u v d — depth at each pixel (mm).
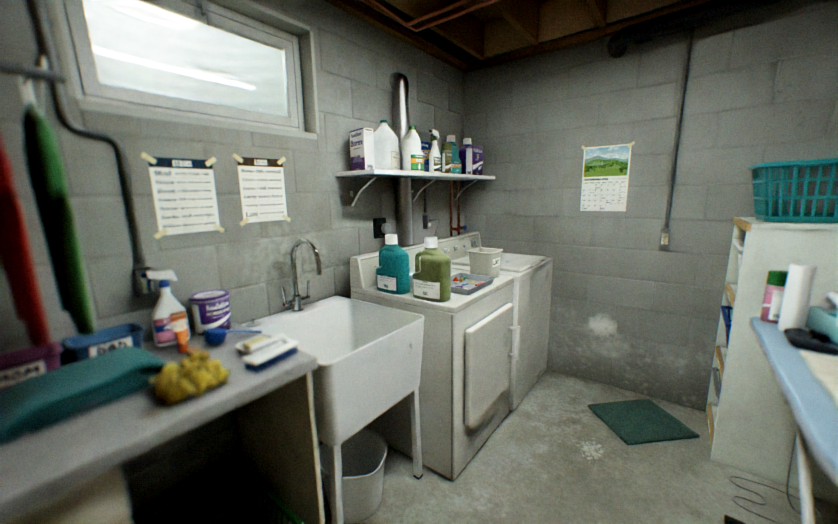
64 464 688
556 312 2695
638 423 2092
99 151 1123
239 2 1423
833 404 860
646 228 2246
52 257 945
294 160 1687
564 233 2560
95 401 856
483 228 2952
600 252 2434
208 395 911
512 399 2235
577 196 2465
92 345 1057
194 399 894
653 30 1887
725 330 2081
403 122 2152
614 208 2334
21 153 998
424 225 2566
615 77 2212
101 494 749
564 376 2686
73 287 783
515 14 2044
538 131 2551
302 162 1723
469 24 2411
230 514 1368
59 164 728
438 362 1640
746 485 1680
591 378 2613
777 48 1791
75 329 1122
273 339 1092
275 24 1608
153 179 1241
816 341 1122
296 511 1365
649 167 2182
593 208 2412
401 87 2113
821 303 1314
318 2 1699
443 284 1584
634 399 2366
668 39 2030
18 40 977
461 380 1663
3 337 1007
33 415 791
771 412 1658
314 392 1224
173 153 1284
